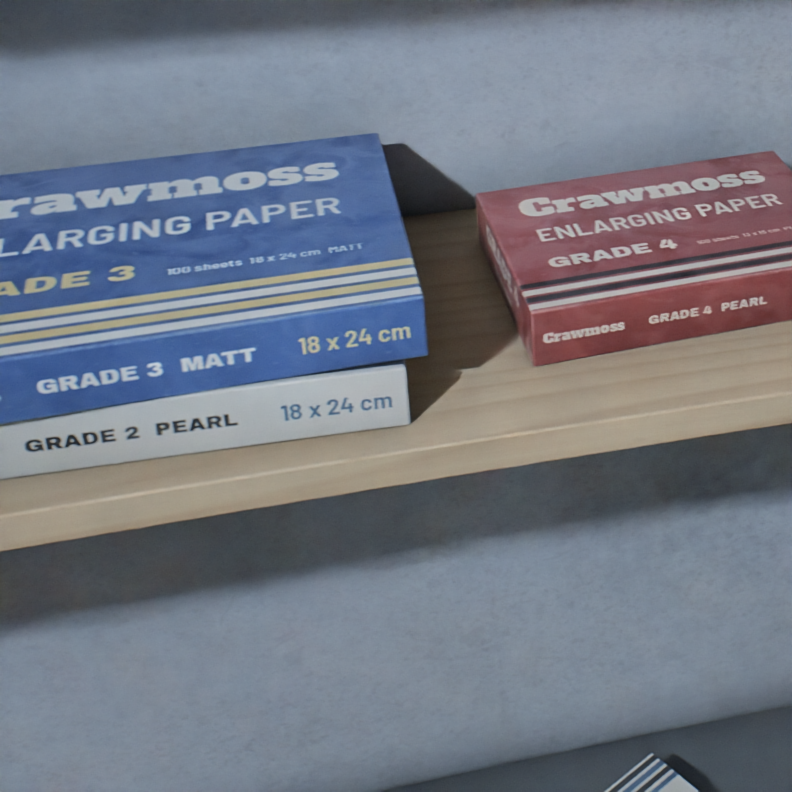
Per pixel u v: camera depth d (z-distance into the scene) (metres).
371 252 0.743
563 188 0.880
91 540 0.968
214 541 0.993
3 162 0.844
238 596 1.018
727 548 1.114
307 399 0.708
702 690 1.172
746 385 0.760
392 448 0.712
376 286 0.714
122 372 0.678
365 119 0.887
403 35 0.870
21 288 0.711
